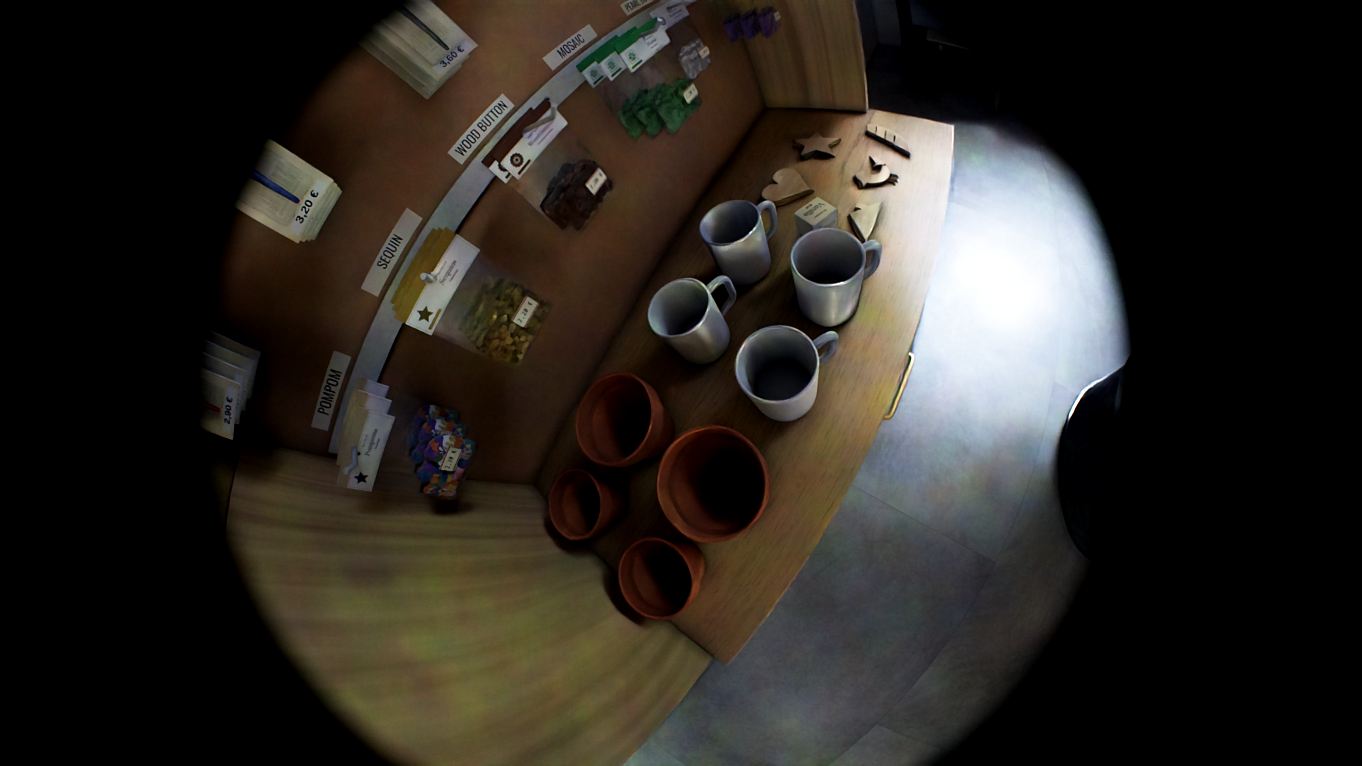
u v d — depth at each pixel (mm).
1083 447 298
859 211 374
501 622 215
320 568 132
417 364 291
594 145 334
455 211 253
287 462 176
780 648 567
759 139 517
